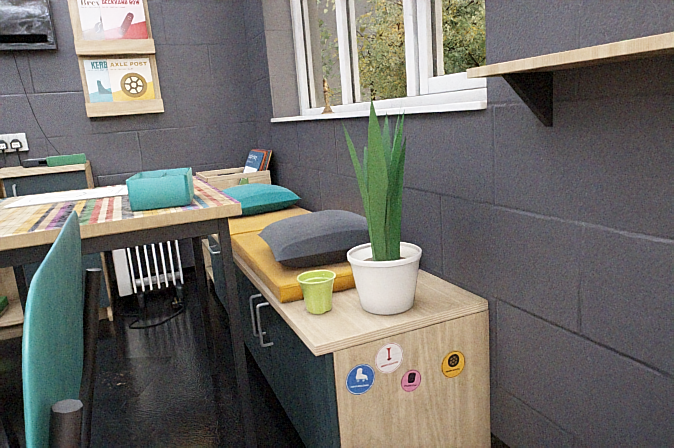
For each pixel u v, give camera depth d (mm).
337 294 1315
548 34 921
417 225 1454
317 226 1412
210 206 1089
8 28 2387
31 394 285
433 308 1175
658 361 818
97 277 615
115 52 2583
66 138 2623
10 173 2168
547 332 1039
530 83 905
